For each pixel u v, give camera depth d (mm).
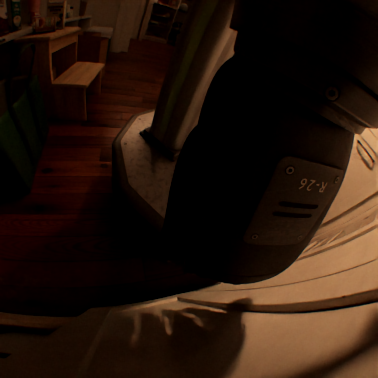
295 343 51
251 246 64
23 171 388
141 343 103
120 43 1493
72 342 82
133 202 327
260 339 71
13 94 385
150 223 324
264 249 65
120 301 396
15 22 249
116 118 829
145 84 1201
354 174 581
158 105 362
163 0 2169
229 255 69
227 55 235
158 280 474
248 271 75
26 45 199
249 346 67
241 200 55
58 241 416
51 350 59
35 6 307
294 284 138
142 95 1071
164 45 2745
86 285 383
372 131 460
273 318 95
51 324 183
